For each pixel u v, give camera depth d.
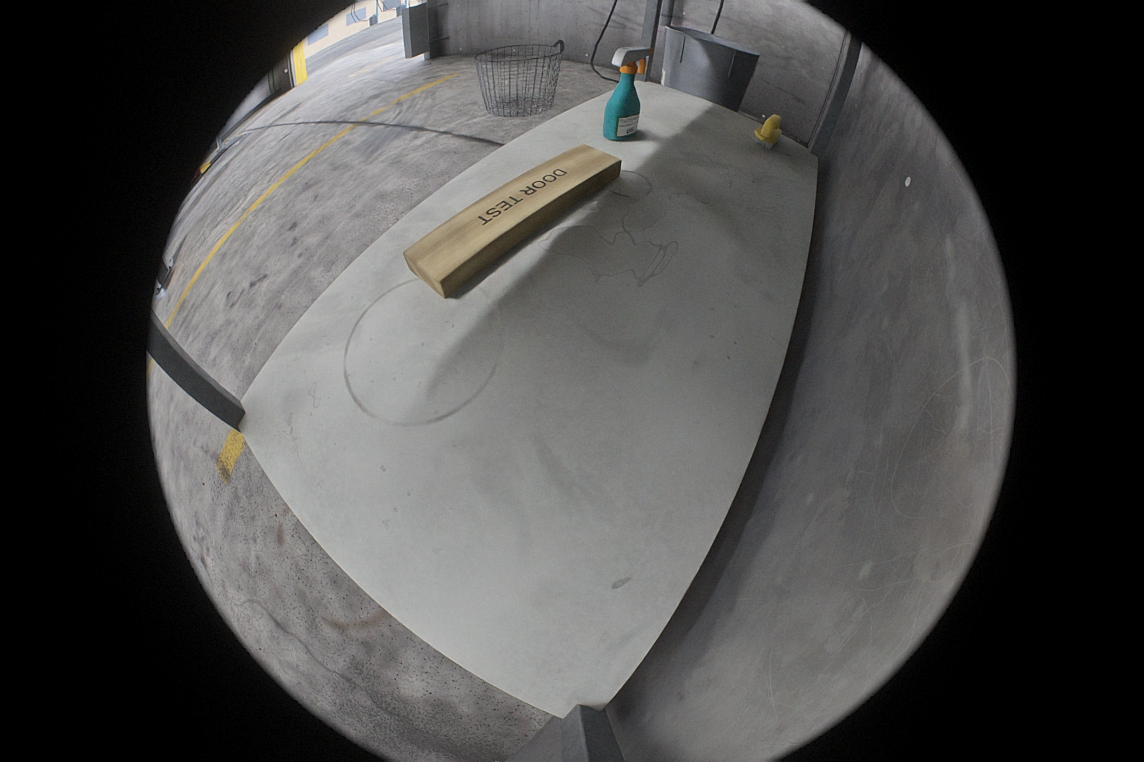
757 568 0.274
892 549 0.126
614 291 0.477
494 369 0.416
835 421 0.286
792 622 0.173
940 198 0.163
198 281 0.829
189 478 0.505
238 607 0.389
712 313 0.472
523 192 0.508
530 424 0.390
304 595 0.472
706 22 1.125
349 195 0.994
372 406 0.386
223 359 0.687
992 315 0.091
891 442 0.182
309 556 0.516
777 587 0.223
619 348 0.438
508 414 0.394
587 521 0.348
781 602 0.203
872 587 0.123
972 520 0.068
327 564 0.517
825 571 0.179
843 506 0.205
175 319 0.738
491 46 1.800
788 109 1.346
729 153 0.696
